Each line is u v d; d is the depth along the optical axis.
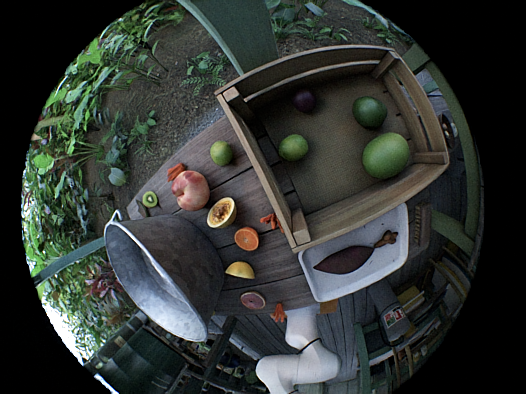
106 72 0.321
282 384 0.154
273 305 0.395
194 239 0.327
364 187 0.244
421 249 0.224
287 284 0.361
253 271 0.347
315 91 0.219
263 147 0.284
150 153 1.278
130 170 1.494
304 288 0.352
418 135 0.142
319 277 0.331
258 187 0.316
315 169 0.264
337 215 0.229
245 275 0.315
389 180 0.208
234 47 0.129
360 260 0.237
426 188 0.191
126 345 0.414
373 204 0.175
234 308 0.443
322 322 1.117
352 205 0.218
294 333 0.324
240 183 0.324
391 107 0.170
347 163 0.244
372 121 0.166
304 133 0.252
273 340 1.380
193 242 0.316
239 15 0.062
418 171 0.154
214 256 0.359
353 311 0.999
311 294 0.352
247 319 1.339
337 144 0.240
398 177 0.191
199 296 0.237
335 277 0.320
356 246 0.262
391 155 0.156
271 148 0.280
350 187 0.253
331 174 0.258
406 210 0.213
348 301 0.986
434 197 0.544
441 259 0.485
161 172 0.375
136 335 0.559
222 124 0.299
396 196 0.147
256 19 0.074
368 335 0.837
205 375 0.610
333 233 0.175
